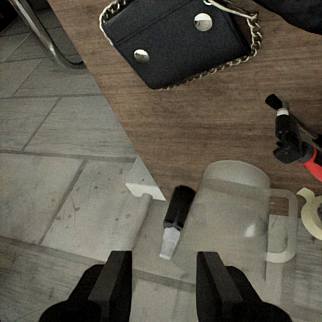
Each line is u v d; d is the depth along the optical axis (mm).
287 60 255
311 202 382
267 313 60
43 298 511
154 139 407
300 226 457
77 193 640
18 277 553
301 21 219
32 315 497
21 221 638
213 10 224
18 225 634
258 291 418
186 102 332
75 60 1036
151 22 249
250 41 251
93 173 663
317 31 222
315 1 205
